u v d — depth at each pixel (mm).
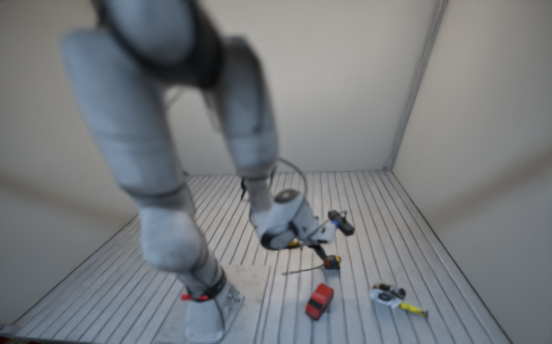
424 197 943
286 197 462
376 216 975
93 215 906
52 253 765
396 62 964
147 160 295
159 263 340
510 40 542
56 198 774
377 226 917
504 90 557
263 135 323
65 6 792
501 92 565
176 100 1160
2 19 632
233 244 890
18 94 670
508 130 543
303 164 1382
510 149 537
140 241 349
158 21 181
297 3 854
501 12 570
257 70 274
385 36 904
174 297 701
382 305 626
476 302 613
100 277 795
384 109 1108
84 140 865
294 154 1336
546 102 456
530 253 484
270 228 479
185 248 352
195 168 1474
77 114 838
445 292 650
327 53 961
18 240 675
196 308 547
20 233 680
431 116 898
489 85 604
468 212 677
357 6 846
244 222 1011
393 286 575
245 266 770
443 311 599
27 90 690
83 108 248
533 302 475
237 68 263
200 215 1102
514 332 518
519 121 515
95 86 232
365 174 1330
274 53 977
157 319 642
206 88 250
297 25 901
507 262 540
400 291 566
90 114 249
